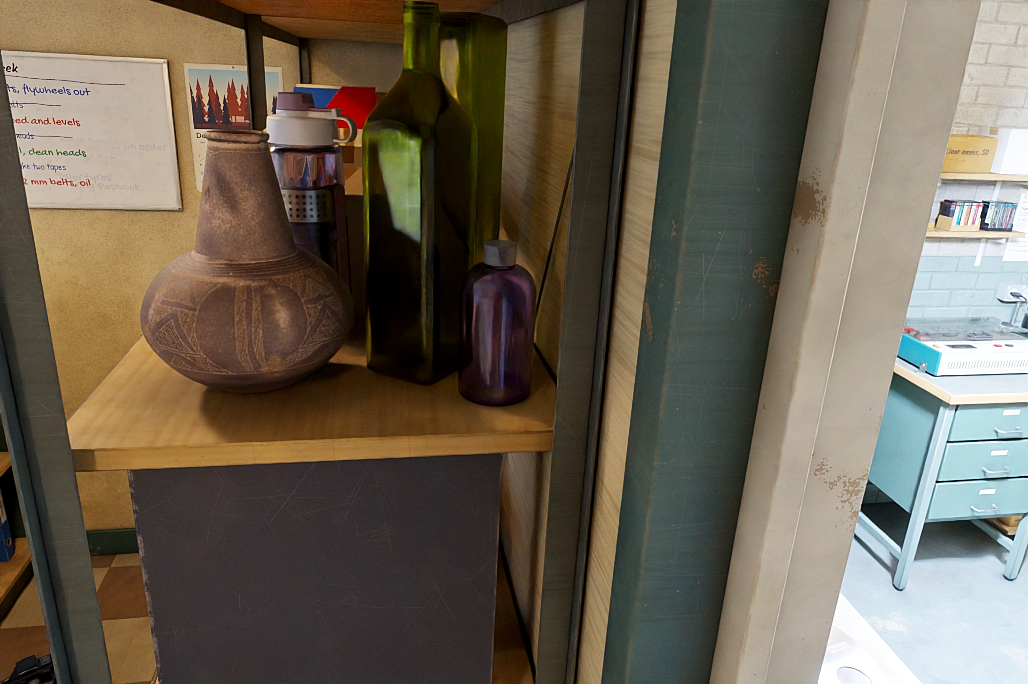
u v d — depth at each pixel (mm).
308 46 2376
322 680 637
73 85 2285
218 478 554
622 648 471
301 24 1598
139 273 2522
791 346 376
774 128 358
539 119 734
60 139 2329
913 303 3139
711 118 350
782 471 393
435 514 602
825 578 441
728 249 375
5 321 453
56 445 485
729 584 447
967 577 2981
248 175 550
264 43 2350
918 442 2800
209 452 524
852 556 3078
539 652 621
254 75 1398
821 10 342
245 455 530
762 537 408
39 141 2321
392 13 1162
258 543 579
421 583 623
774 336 392
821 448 407
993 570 3034
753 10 336
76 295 2509
